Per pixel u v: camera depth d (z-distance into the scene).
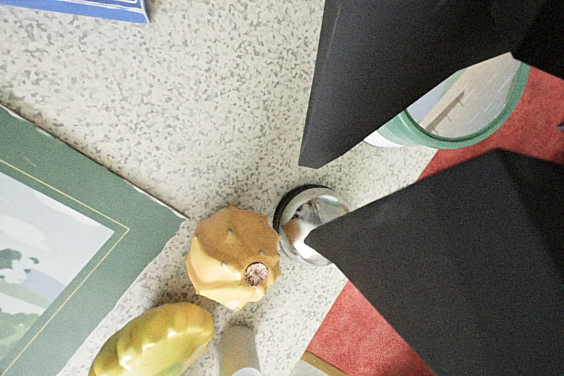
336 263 0.057
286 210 0.242
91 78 0.209
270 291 0.272
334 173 0.277
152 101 0.221
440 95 0.207
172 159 0.230
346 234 0.051
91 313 0.224
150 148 0.224
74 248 0.215
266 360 0.279
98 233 0.218
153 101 0.221
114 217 0.219
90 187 0.213
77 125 0.209
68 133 0.209
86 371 0.233
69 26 0.202
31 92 0.200
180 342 0.201
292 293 0.279
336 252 0.057
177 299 0.246
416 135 0.204
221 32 0.230
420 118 0.205
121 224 0.221
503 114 0.225
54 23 0.200
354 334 1.228
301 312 0.285
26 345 0.215
